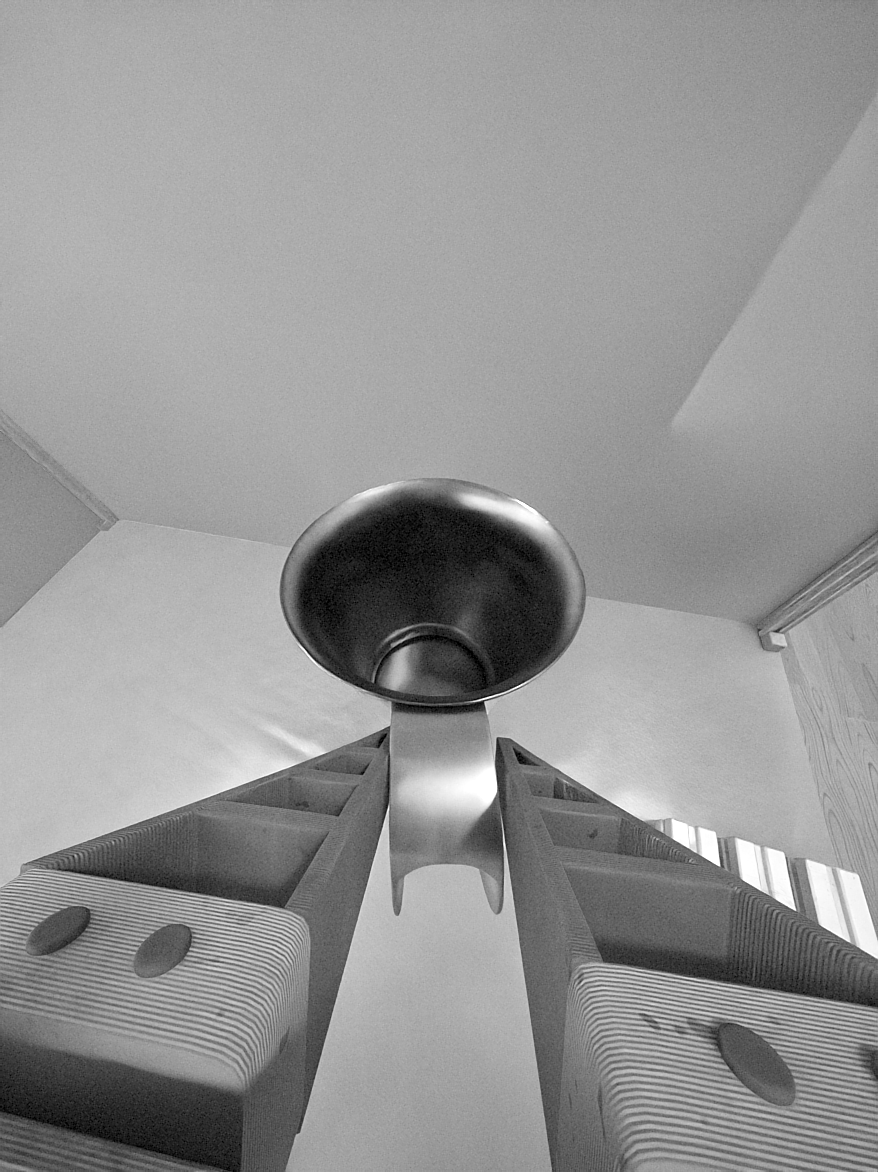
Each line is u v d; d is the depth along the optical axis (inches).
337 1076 12.74
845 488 13.25
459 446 16.53
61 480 28.53
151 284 14.62
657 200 9.13
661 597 20.67
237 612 25.16
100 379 19.65
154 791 19.00
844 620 49.50
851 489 13.22
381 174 10.18
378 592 7.00
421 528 6.50
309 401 16.92
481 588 6.88
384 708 4.91
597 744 17.73
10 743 21.58
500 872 2.84
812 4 6.74
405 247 11.33
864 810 37.91
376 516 6.09
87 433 23.91
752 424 12.47
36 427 25.05
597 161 8.91
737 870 13.50
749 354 11.01
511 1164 11.30
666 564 18.60
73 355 18.83
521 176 9.46
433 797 2.96
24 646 25.74
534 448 15.54
